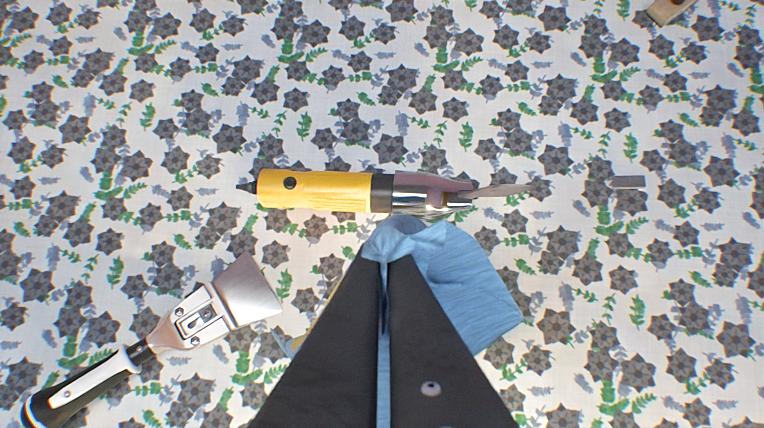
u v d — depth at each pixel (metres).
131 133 0.659
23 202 0.639
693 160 0.634
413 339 0.092
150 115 0.665
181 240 0.622
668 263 0.602
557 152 0.640
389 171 0.638
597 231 0.614
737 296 0.591
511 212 0.622
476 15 0.691
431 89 0.665
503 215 0.621
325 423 0.075
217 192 0.636
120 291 0.608
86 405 0.577
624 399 0.566
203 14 0.701
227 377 0.581
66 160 0.652
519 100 0.659
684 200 0.621
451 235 0.129
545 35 0.681
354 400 0.079
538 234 0.615
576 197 0.625
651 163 0.634
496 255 0.609
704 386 0.567
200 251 0.618
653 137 0.642
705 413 0.560
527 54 0.675
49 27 0.702
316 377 0.083
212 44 0.689
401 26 0.689
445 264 0.140
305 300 0.601
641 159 0.635
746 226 0.611
